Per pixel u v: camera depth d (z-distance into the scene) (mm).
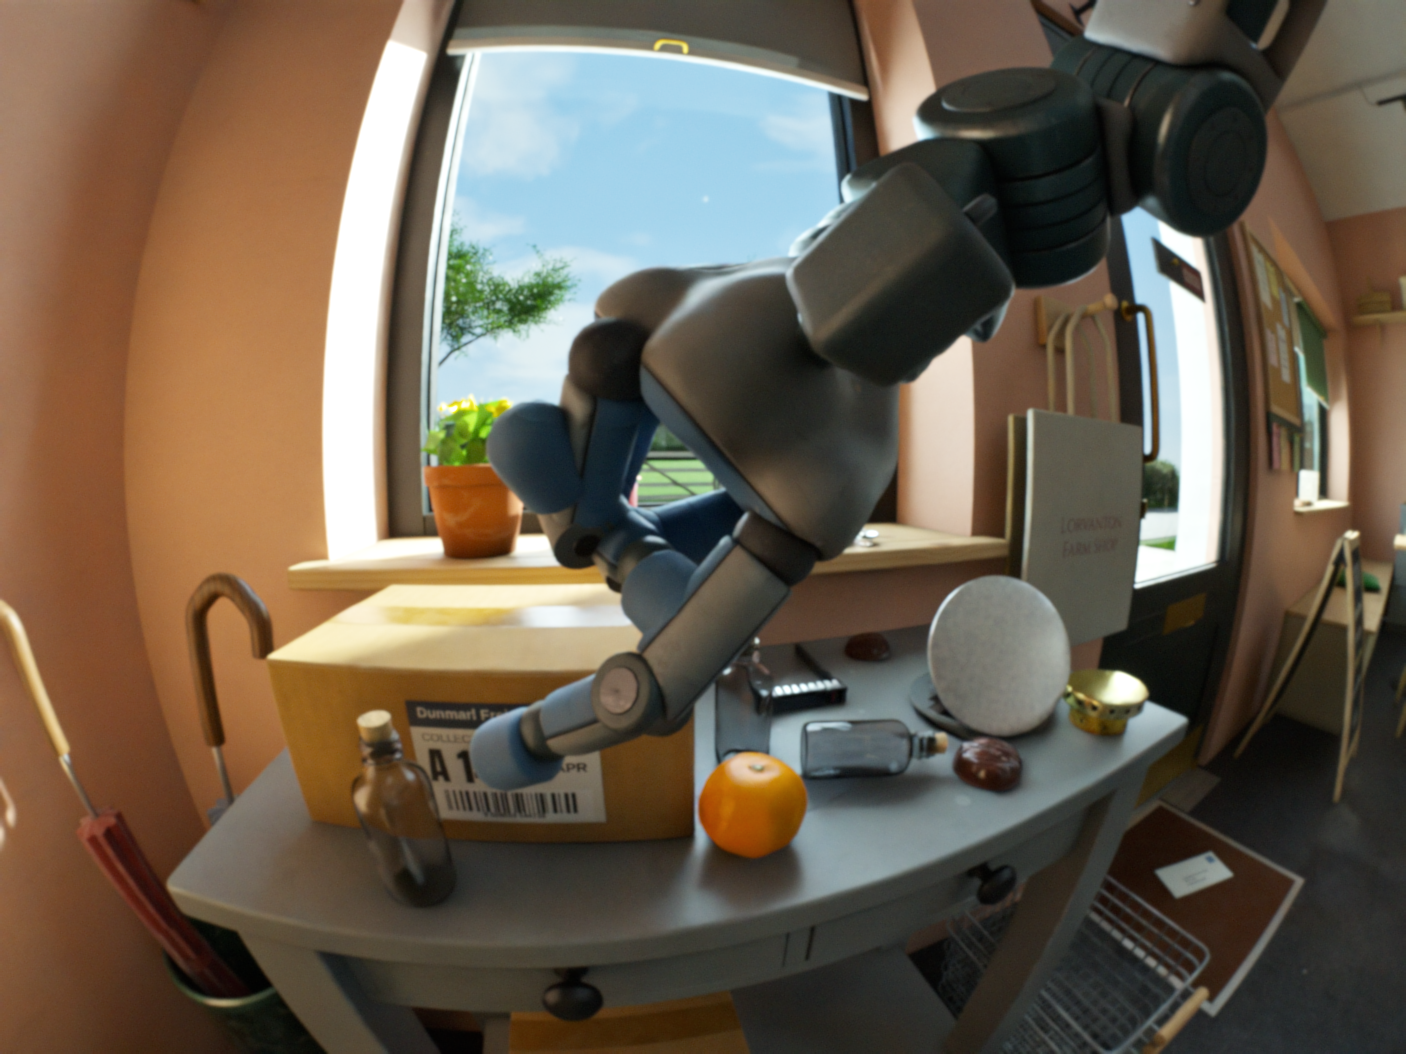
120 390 345
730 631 118
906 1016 453
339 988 162
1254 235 869
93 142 185
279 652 210
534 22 560
